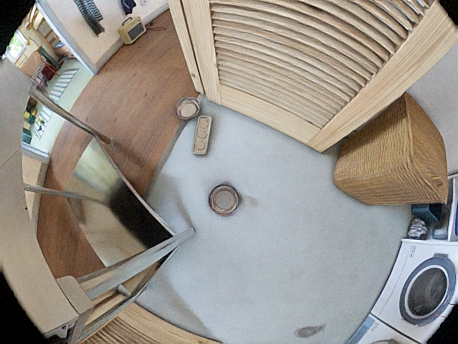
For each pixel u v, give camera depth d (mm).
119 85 945
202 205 752
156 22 1181
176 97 895
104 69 1016
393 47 173
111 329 292
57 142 843
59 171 779
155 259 310
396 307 347
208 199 720
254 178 783
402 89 235
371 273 632
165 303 612
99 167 618
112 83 956
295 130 744
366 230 707
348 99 412
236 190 732
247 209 749
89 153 635
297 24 285
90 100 928
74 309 54
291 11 257
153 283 642
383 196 523
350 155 661
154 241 549
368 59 260
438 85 190
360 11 156
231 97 745
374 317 454
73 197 576
